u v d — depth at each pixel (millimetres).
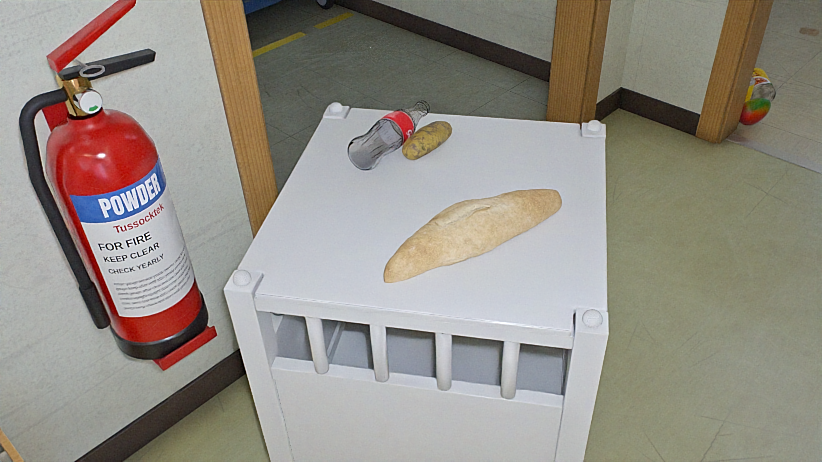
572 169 1051
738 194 1765
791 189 1773
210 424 1294
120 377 1167
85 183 827
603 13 1795
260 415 1034
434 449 1011
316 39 2545
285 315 1043
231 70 1059
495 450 985
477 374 1279
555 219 962
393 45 2485
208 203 1147
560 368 1283
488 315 830
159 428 1271
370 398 966
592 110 1978
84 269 910
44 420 1093
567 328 810
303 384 976
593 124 1120
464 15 2360
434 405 948
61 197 852
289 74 2344
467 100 2171
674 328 1433
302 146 2004
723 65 1817
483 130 1143
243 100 1098
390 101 2183
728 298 1492
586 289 858
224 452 1248
